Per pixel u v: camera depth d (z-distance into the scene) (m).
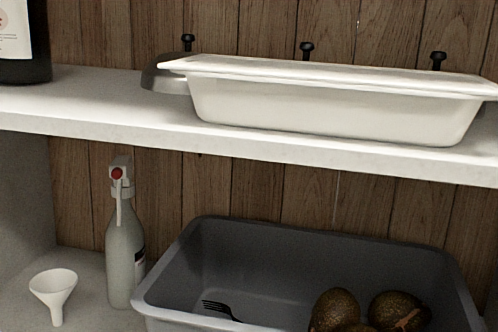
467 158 0.395
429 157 0.391
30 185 0.866
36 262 0.903
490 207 0.755
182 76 0.606
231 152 0.426
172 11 0.771
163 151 0.853
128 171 0.714
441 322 0.675
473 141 0.454
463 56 0.696
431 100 0.395
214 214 0.870
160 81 0.611
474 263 0.789
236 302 0.808
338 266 0.784
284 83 0.404
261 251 0.808
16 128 0.469
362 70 0.478
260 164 0.819
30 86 0.606
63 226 0.955
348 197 0.802
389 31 0.708
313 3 0.719
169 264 0.666
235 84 0.428
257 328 0.536
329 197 0.810
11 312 0.755
